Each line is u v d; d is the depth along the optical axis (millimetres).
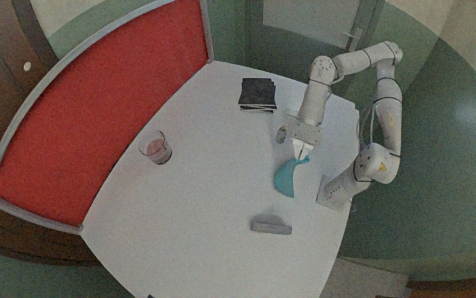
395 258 457
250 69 1039
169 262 479
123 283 403
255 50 1382
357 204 1169
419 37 506
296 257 489
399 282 757
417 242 375
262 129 777
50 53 240
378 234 706
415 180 578
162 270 459
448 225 239
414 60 656
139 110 745
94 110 496
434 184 416
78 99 407
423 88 633
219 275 463
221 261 491
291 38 1122
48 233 362
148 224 552
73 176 463
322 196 589
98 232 507
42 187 305
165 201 605
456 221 203
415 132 688
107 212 562
